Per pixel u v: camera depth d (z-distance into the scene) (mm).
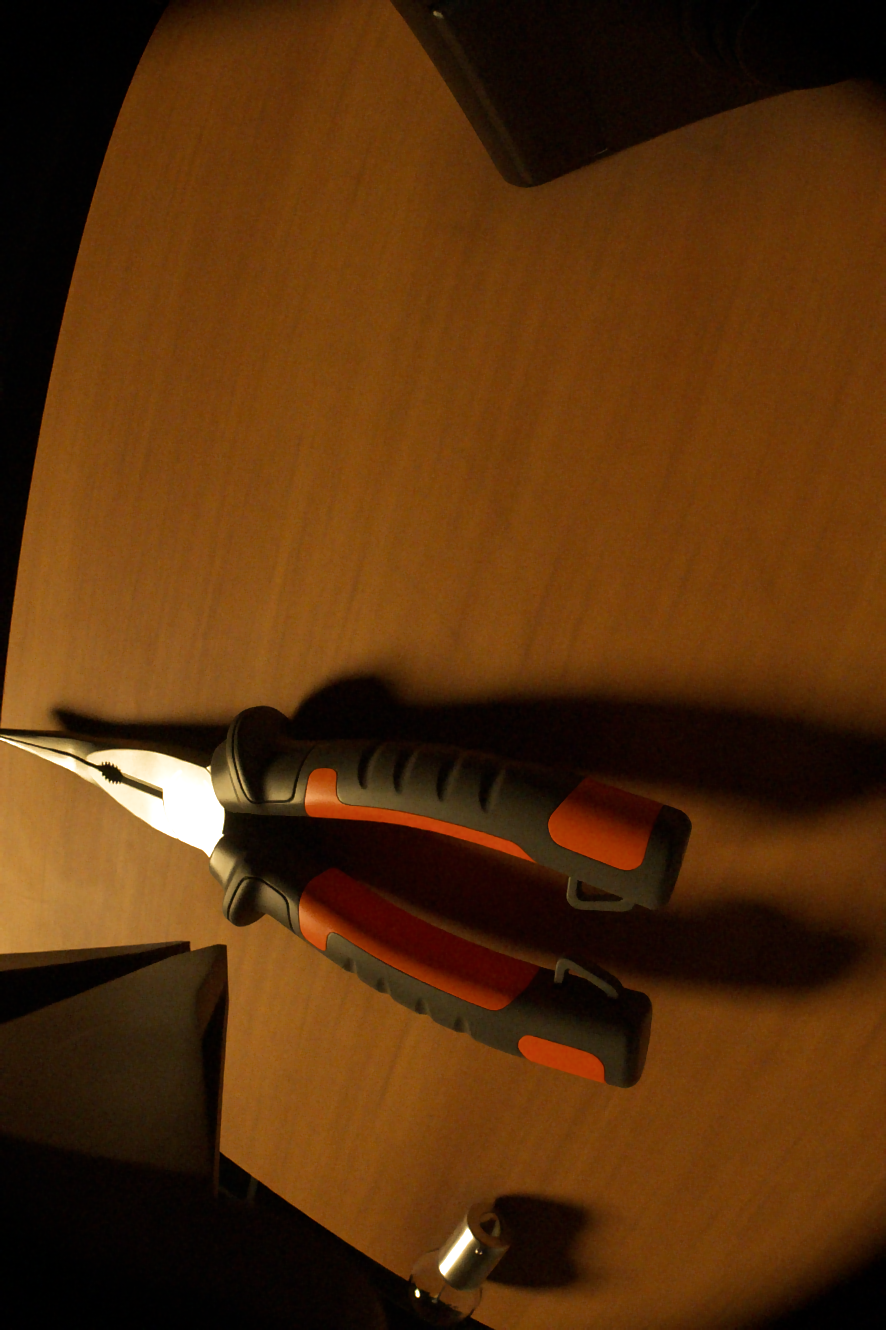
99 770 201
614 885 120
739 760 136
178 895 208
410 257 154
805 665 129
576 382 141
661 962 147
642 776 144
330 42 156
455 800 134
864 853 127
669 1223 151
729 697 136
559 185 138
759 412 127
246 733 163
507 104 109
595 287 137
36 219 1306
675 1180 150
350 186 158
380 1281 658
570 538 146
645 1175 153
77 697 218
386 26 149
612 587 143
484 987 137
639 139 127
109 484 202
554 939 157
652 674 141
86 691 216
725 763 137
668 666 140
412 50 147
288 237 167
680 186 128
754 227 123
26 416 1518
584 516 144
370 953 149
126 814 214
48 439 213
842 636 126
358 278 160
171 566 194
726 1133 144
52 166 1277
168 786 184
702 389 131
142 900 216
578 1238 162
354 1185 192
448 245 150
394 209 154
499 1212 169
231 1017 205
